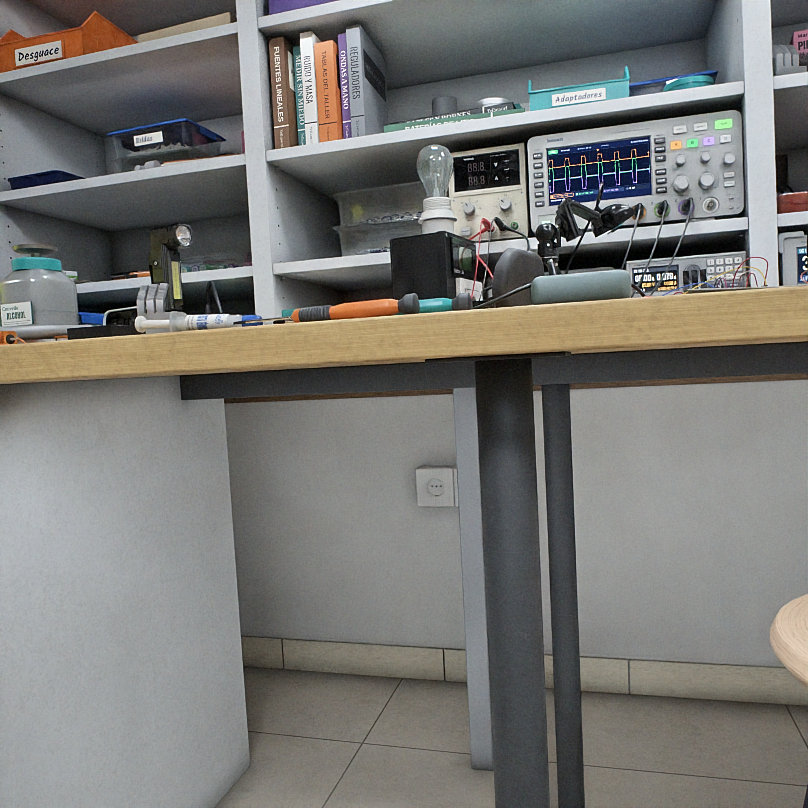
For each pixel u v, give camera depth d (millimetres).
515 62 1381
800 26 1269
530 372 475
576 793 1029
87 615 885
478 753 1212
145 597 998
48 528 829
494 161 1130
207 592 1153
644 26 1253
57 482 845
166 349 475
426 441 1545
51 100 1438
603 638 1471
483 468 479
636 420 1422
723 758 1207
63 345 497
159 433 1044
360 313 443
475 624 1197
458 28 1226
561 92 1072
